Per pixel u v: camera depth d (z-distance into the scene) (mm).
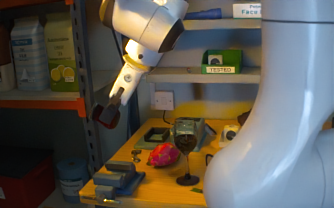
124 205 1031
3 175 1561
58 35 1269
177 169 1176
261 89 390
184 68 1548
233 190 367
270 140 364
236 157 382
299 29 329
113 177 976
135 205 1020
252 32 1459
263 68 385
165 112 1693
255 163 367
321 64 330
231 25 1306
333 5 314
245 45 1484
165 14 735
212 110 1626
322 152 383
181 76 1420
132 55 849
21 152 1807
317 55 329
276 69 360
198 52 1550
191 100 1640
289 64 346
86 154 1894
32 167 1635
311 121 345
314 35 324
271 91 370
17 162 1681
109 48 1674
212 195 388
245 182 366
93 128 1276
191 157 1257
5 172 1580
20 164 1663
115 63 1688
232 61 1511
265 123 372
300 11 324
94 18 1649
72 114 1842
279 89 360
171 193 1032
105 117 910
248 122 400
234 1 1440
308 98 342
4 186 1598
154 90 1658
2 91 1423
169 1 778
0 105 1381
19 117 1955
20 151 1821
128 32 747
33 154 1777
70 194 1714
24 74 1377
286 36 341
